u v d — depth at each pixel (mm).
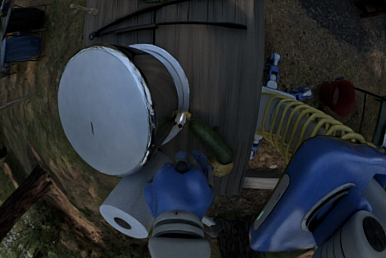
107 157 253
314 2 590
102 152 251
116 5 268
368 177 140
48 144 1783
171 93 272
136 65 181
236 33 279
